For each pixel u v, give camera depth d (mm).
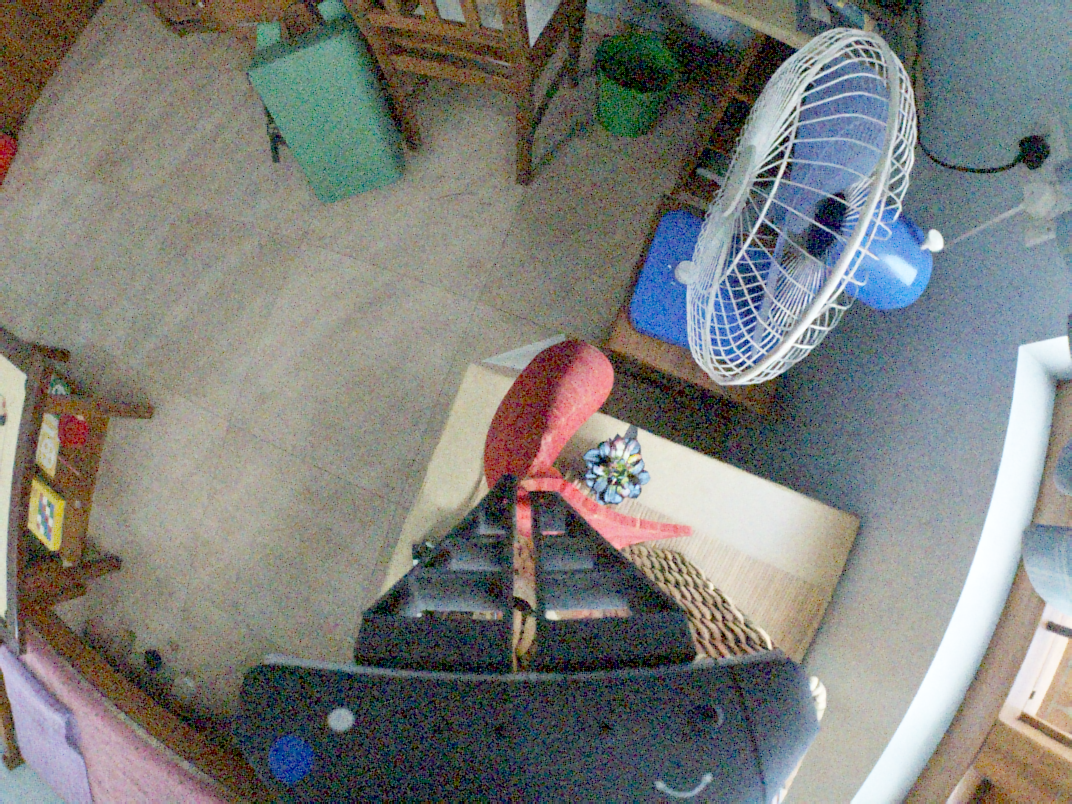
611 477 480
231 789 920
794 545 543
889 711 358
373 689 90
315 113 1009
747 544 545
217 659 1288
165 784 838
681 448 554
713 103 996
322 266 1347
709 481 550
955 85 499
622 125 1277
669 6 1155
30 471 774
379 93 1074
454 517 554
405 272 1339
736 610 361
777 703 85
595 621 111
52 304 1378
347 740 79
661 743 80
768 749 76
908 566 437
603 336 1317
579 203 1339
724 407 984
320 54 875
